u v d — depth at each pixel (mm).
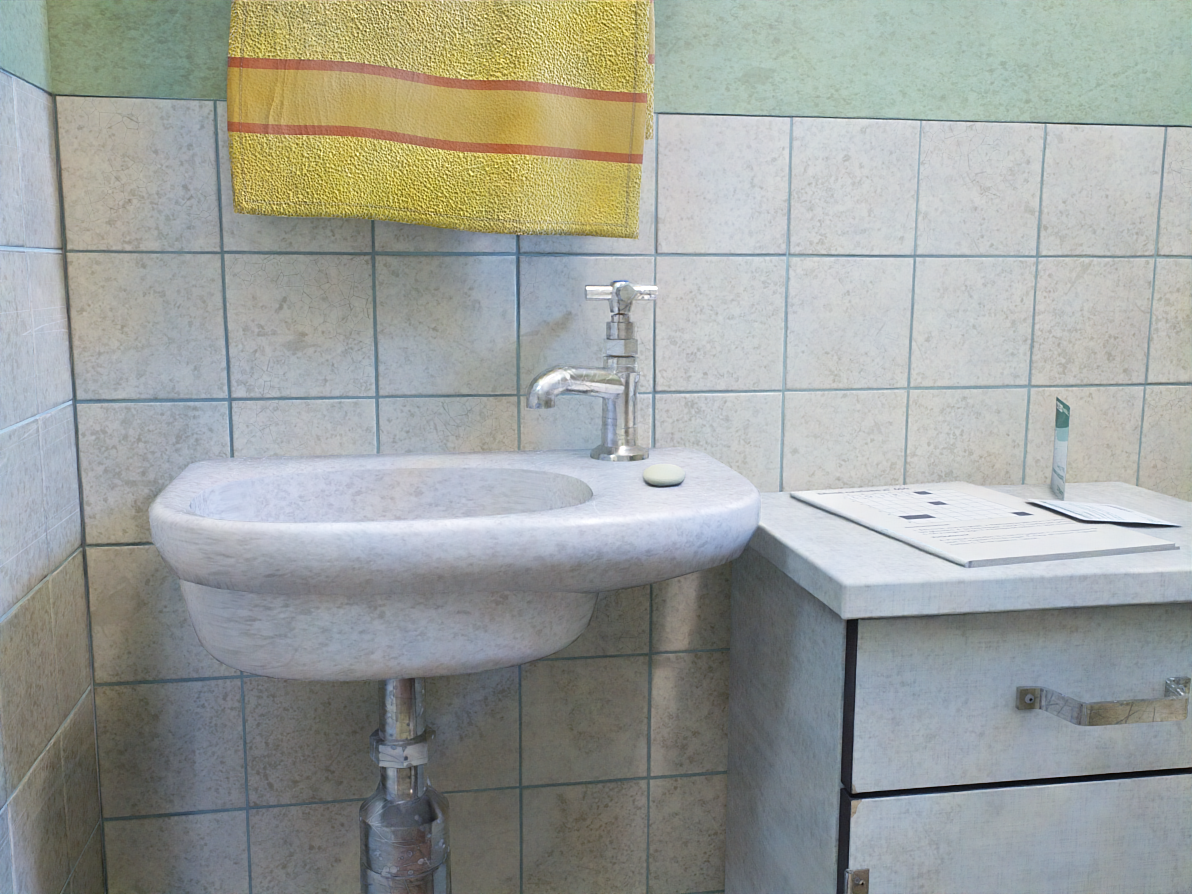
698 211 903
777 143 906
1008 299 960
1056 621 719
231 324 854
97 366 842
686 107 889
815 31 897
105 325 839
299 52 768
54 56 806
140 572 870
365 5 772
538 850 962
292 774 915
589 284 896
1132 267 976
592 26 807
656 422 923
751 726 906
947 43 917
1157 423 1003
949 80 922
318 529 636
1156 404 1000
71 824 815
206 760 901
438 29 786
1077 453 994
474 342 888
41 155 781
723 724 974
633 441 863
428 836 766
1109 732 738
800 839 800
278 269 854
